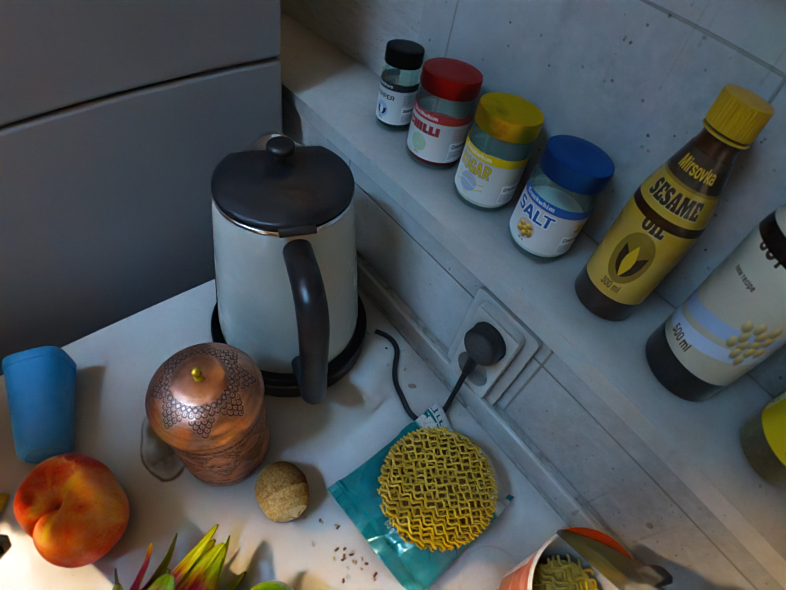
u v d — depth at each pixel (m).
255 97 0.479
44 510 0.302
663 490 0.318
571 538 0.290
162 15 0.359
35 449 0.351
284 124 0.596
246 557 0.366
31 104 0.337
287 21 0.662
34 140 0.359
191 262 0.590
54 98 0.347
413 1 0.471
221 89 0.447
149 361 0.469
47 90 0.339
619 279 0.318
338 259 0.371
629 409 0.310
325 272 0.367
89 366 0.454
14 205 0.384
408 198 0.423
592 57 0.340
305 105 0.505
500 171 0.379
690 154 0.252
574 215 0.340
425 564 0.368
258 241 0.327
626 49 0.315
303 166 0.354
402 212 0.451
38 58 0.317
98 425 0.417
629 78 0.324
